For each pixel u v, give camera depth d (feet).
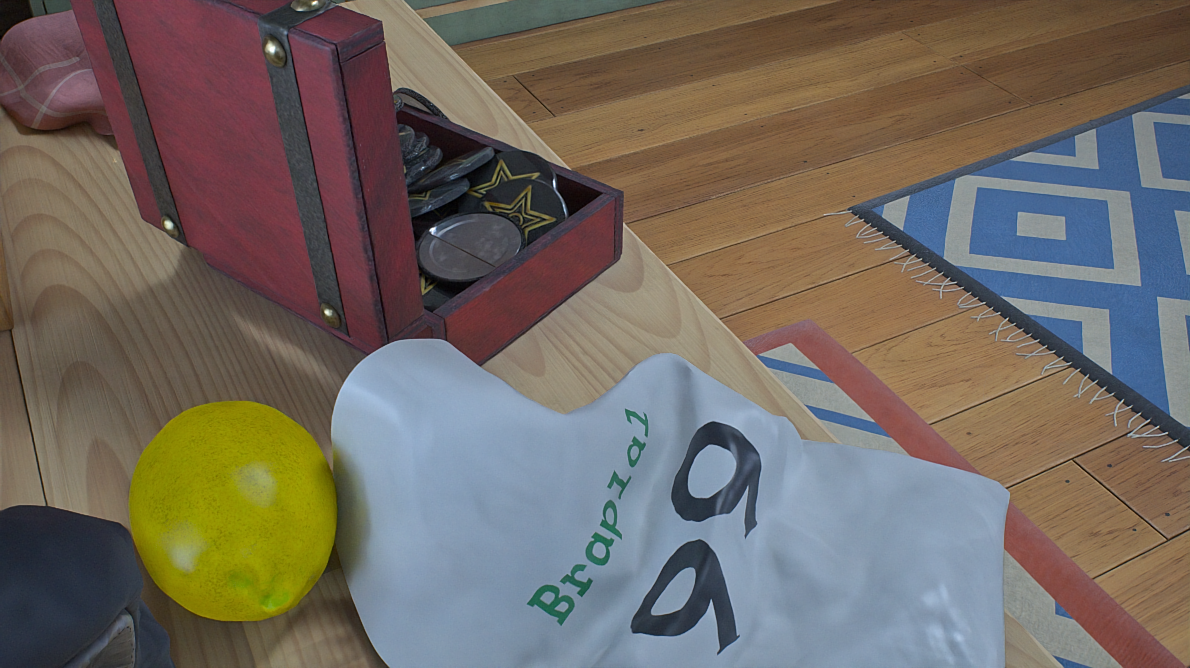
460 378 1.342
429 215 2.028
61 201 2.207
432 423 1.318
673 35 8.704
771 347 5.751
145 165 1.760
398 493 1.347
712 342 1.878
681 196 6.901
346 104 1.365
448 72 2.649
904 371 5.638
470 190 2.032
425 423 1.319
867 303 6.072
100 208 2.188
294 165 1.486
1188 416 5.367
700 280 6.226
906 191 6.924
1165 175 7.081
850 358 5.691
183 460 1.342
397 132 1.452
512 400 1.326
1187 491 5.013
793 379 5.559
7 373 1.809
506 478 1.321
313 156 1.451
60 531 0.503
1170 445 5.238
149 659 0.684
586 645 1.373
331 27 1.344
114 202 2.205
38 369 1.818
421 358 1.363
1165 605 4.530
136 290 1.983
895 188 6.983
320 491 1.392
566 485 1.332
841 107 7.804
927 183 6.998
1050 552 4.718
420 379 1.335
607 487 1.366
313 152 1.446
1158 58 8.424
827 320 5.956
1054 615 4.467
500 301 1.794
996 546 1.455
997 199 6.854
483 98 2.548
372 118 1.406
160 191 1.777
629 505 1.428
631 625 1.327
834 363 5.656
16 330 1.895
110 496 1.605
